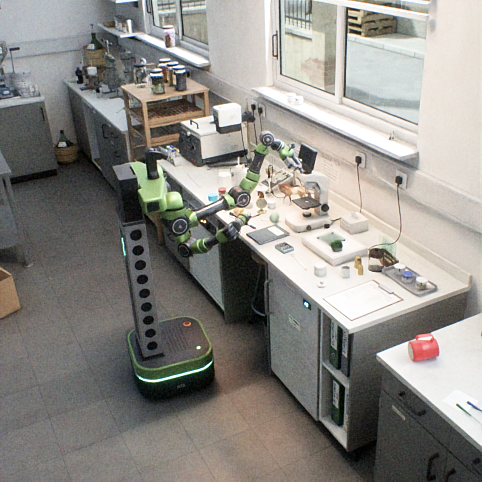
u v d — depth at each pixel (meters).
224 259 4.208
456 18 2.792
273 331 3.717
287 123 4.302
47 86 7.289
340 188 4.002
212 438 3.510
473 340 2.741
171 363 3.695
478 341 2.734
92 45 6.986
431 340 2.612
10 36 6.891
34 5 6.870
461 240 3.134
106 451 3.458
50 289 4.963
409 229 3.482
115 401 3.806
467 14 2.732
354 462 3.319
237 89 4.861
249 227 3.782
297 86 4.241
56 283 5.040
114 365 4.106
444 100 2.988
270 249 3.532
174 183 4.612
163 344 3.859
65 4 7.008
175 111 5.337
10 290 4.616
